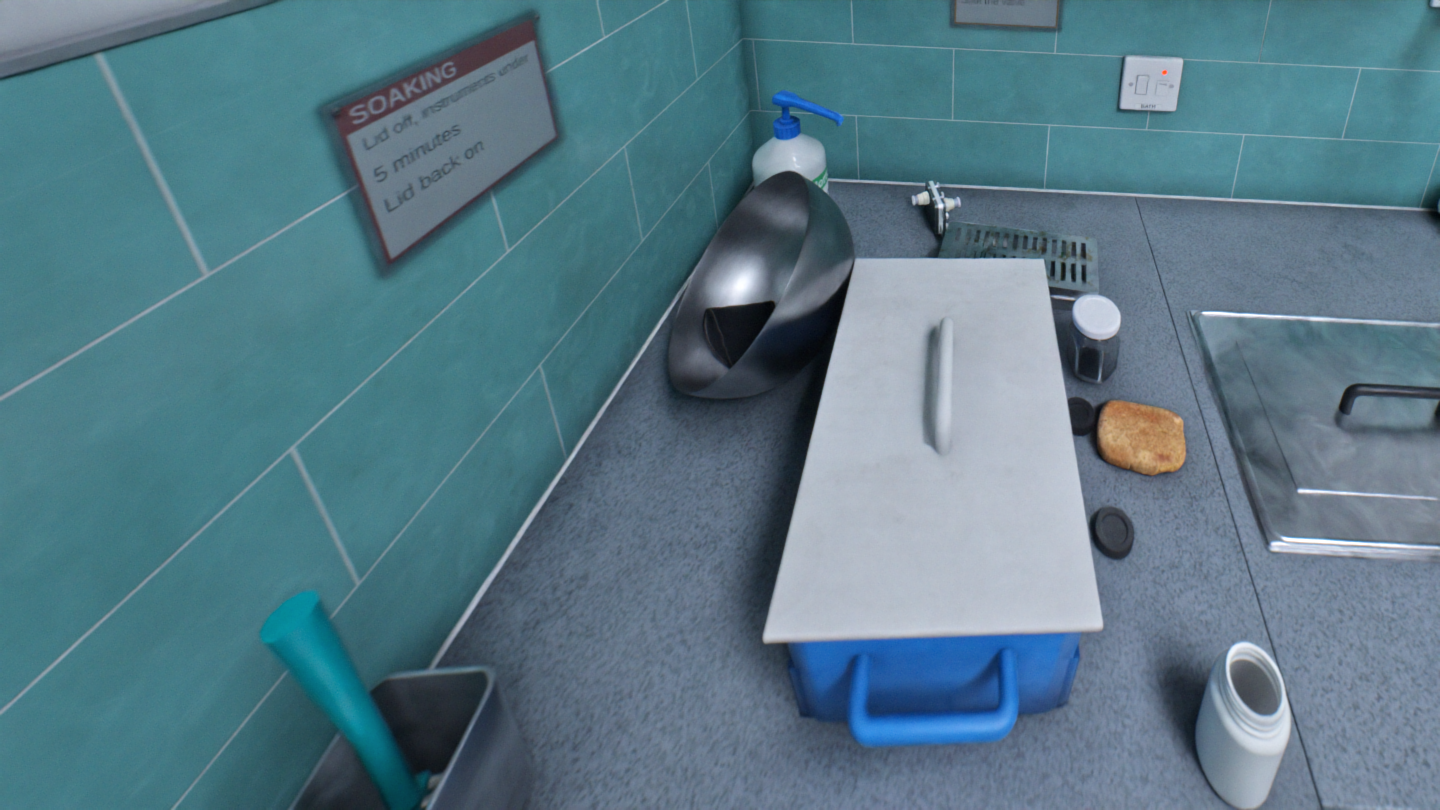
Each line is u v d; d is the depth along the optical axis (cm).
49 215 24.1
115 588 26.5
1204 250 84.3
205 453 29.3
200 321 28.9
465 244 43.3
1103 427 58.0
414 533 40.4
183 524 28.6
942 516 41.5
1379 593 48.2
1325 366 66.6
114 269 26.0
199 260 28.8
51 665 24.7
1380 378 65.5
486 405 45.8
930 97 90.7
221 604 30.2
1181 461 55.8
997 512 41.9
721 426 58.6
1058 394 50.3
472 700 35.1
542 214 50.6
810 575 38.1
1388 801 38.1
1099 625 36.4
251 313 30.9
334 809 31.5
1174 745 40.0
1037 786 38.1
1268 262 82.5
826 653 36.6
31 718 24.3
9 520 23.5
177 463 28.3
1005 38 87.2
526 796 36.9
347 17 34.8
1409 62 86.8
